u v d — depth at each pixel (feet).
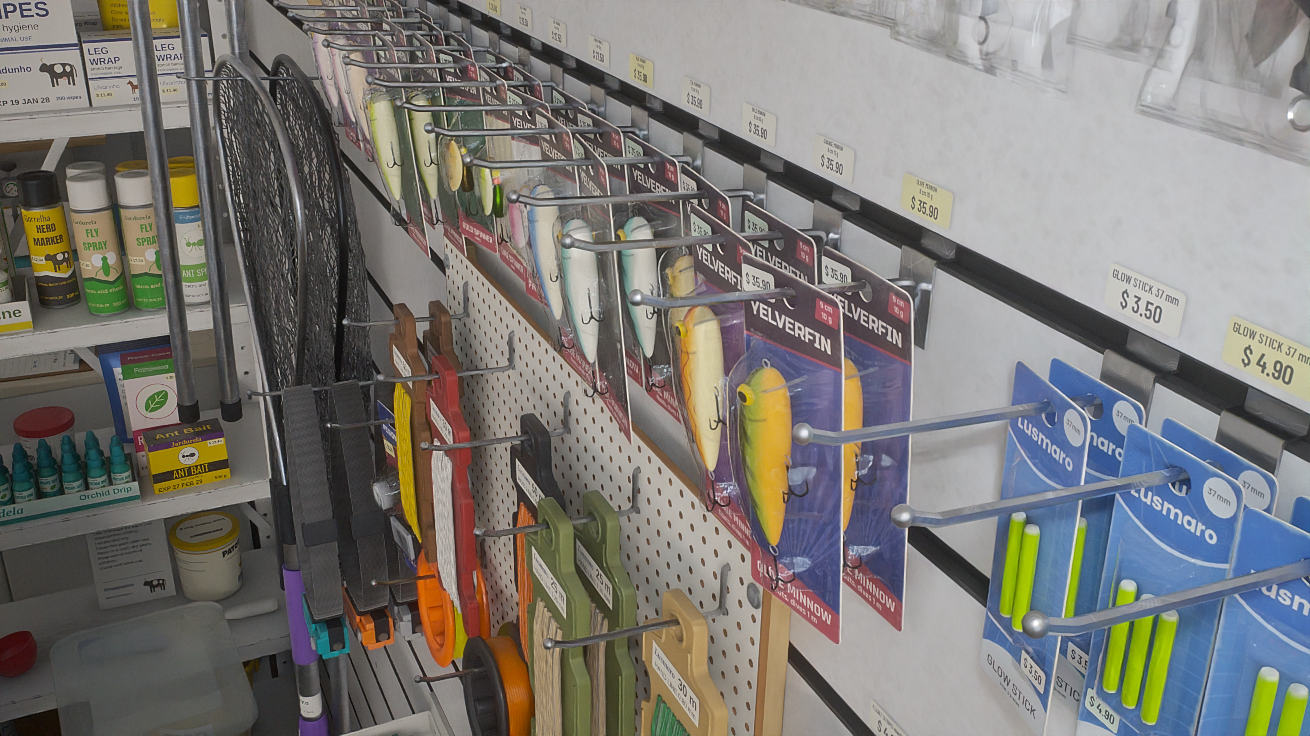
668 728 1.985
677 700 1.953
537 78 2.477
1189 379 1.157
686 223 1.812
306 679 4.859
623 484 2.252
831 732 1.815
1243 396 1.104
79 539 7.649
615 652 2.187
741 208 1.799
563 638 2.160
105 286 6.001
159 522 7.211
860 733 1.755
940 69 1.342
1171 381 1.130
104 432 7.127
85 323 5.983
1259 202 1.006
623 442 2.217
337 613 3.731
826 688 1.842
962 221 1.351
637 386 2.270
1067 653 1.263
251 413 7.375
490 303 2.828
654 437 2.237
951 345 1.405
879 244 1.500
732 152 1.826
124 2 5.930
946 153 1.356
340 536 3.945
